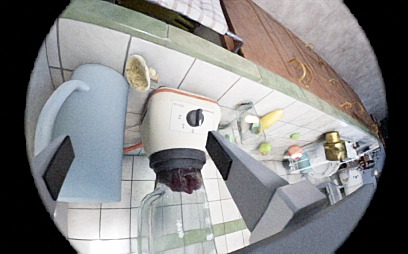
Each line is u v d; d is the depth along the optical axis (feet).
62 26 0.605
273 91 1.288
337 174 5.618
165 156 0.991
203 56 0.913
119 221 1.811
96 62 0.833
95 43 0.731
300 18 3.614
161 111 0.980
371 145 4.273
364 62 5.114
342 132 2.590
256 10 2.589
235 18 1.750
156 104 0.983
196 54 0.895
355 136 3.013
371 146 4.268
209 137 0.343
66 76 0.873
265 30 2.289
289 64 1.994
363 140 3.502
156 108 0.984
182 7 0.993
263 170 0.228
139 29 0.724
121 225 1.801
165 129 0.982
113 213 1.819
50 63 0.762
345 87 4.483
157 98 0.989
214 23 1.119
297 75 1.957
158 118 0.985
